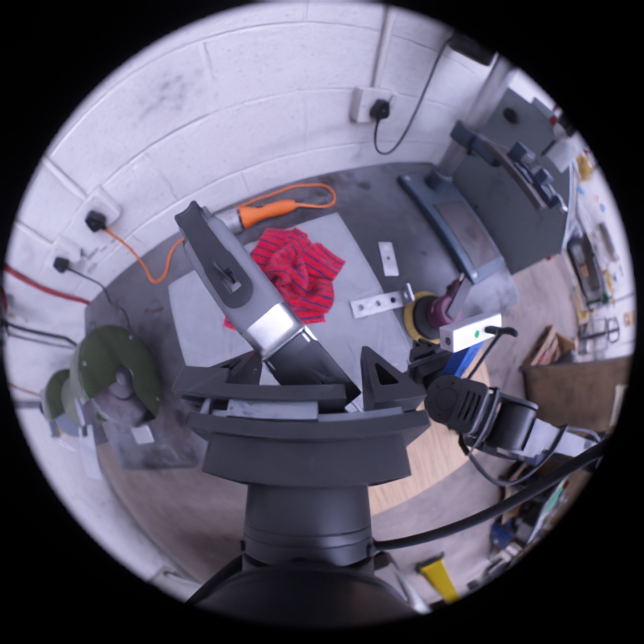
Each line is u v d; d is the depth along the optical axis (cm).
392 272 47.5
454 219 48.8
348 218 50.9
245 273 10.9
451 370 21.5
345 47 13.2
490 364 131.7
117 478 88.9
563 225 22.8
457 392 16.7
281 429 6.4
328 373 12.2
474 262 45.7
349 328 44.6
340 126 38.5
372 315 45.3
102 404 17.5
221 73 13.8
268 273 41.3
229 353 42.6
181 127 21.8
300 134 38.2
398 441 6.0
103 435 26.5
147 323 43.4
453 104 28.9
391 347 43.9
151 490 94.5
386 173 56.3
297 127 35.6
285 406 7.5
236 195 50.4
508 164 19.3
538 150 17.0
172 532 80.1
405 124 40.2
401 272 48.0
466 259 46.1
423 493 107.1
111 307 43.8
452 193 52.0
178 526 85.3
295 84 22.6
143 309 44.1
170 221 45.0
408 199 53.9
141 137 17.4
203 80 13.6
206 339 43.1
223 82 16.3
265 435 6.2
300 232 47.8
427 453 48.6
